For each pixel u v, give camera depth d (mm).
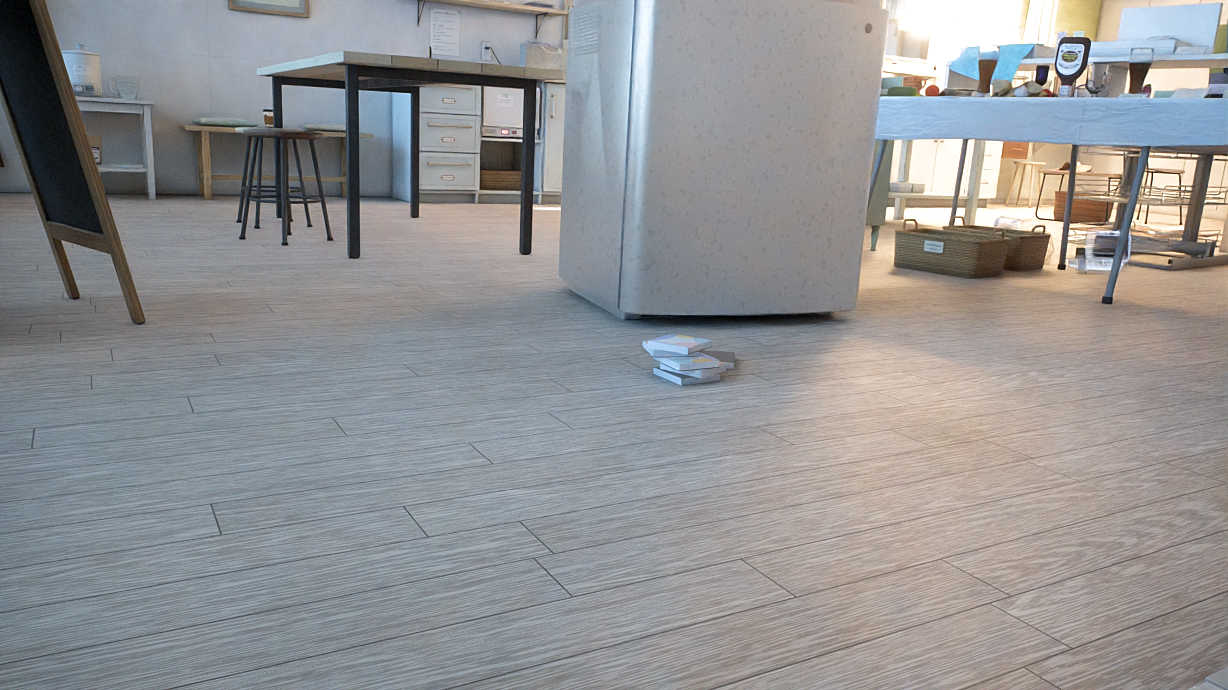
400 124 6082
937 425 1732
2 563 1032
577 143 2792
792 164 2474
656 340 1974
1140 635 1004
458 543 1140
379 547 1118
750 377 2013
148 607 957
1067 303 3258
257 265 3173
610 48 2501
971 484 1434
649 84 2325
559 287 3044
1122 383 2132
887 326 2668
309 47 5882
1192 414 1899
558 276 3273
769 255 2512
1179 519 1336
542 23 6617
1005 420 1788
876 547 1190
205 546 1098
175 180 5670
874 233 4566
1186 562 1193
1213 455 1638
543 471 1395
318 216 4863
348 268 3209
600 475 1391
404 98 5971
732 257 2477
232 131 5424
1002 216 7618
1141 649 975
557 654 909
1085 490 1433
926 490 1398
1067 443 1664
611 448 1513
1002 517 1310
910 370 2152
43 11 1933
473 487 1319
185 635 909
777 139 2440
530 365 2018
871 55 2509
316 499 1250
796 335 2478
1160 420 1843
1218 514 1363
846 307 2672
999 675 913
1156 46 3633
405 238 4126
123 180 5532
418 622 955
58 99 2046
